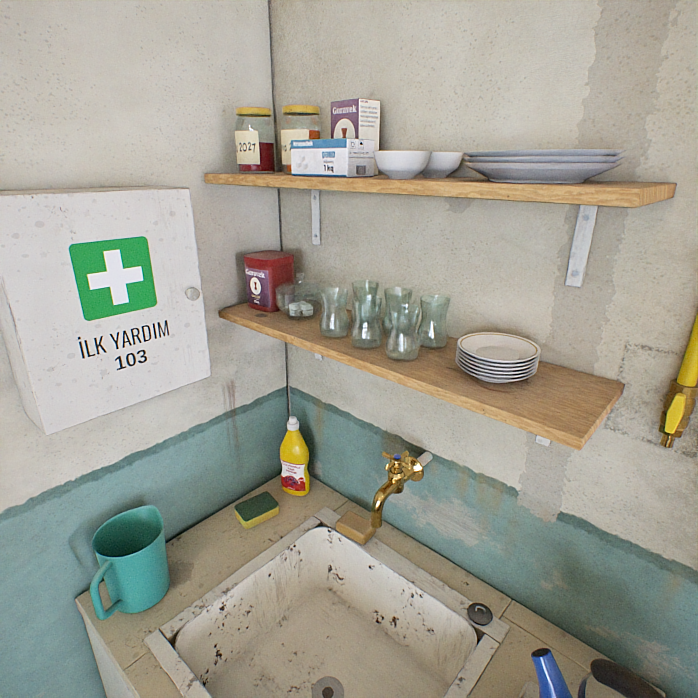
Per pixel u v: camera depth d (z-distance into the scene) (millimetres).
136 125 805
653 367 654
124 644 845
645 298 637
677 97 556
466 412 890
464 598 932
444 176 725
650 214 606
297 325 918
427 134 785
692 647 726
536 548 869
